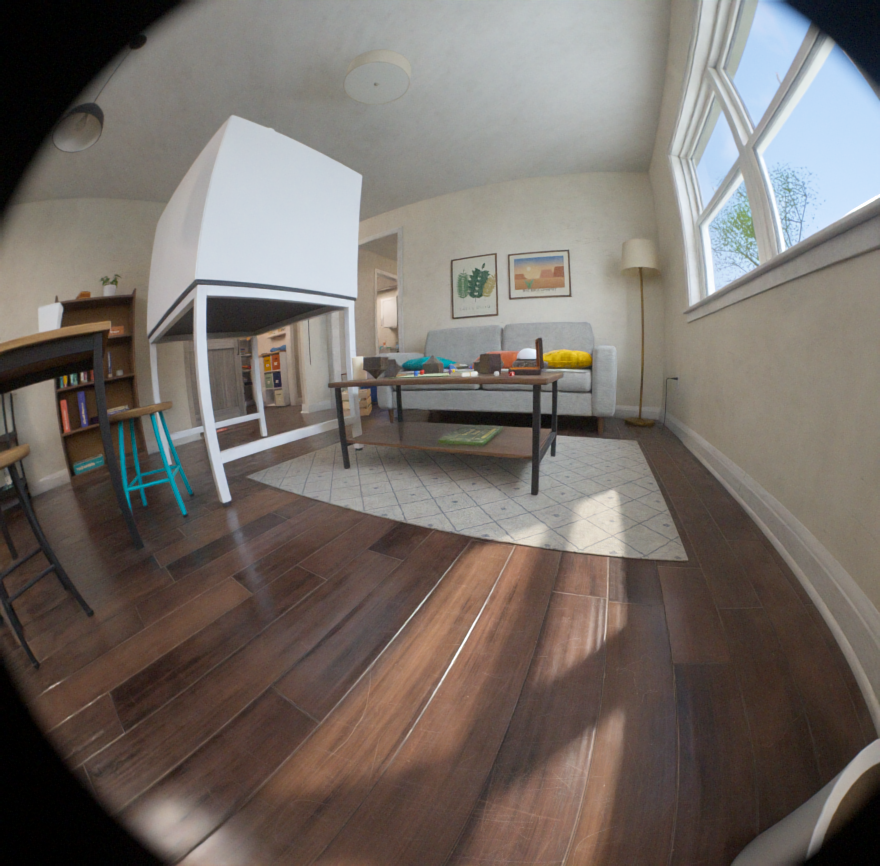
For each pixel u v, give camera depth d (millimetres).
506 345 2569
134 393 1475
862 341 298
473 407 2257
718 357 1208
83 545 458
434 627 527
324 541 813
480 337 2659
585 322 2350
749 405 908
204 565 607
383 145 1718
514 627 525
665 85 833
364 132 1502
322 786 193
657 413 2537
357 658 436
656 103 1049
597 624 511
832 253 318
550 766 250
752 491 829
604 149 1756
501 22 583
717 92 494
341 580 650
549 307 2671
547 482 1232
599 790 201
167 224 860
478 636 506
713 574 585
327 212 1233
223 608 480
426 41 709
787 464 637
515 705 358
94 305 960
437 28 615
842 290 329
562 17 502
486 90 1184
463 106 1349
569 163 2054
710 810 112
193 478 1250
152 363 1222
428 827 163
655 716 294
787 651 303
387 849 122
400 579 671
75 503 693
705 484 1109
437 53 819
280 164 876
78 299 743
